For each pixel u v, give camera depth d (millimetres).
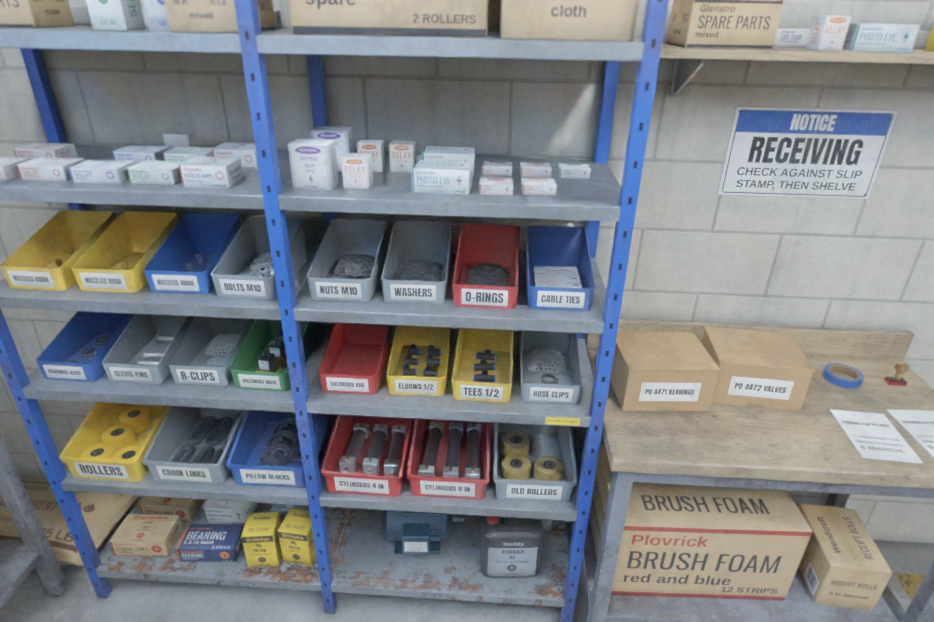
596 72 1564
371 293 1477
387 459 1803
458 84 1599
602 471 1891
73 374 1622
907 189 1654
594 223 1711
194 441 1904
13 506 1807
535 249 1654
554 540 2075
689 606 1786
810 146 1615
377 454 1833
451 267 1676
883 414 1621
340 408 1564
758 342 1689
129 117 1696
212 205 1321
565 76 1573
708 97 1575
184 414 1940
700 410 1621
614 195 1345
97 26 1260
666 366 1568
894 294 1802
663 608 1779
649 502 1754
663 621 1750
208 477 1747
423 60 1576
